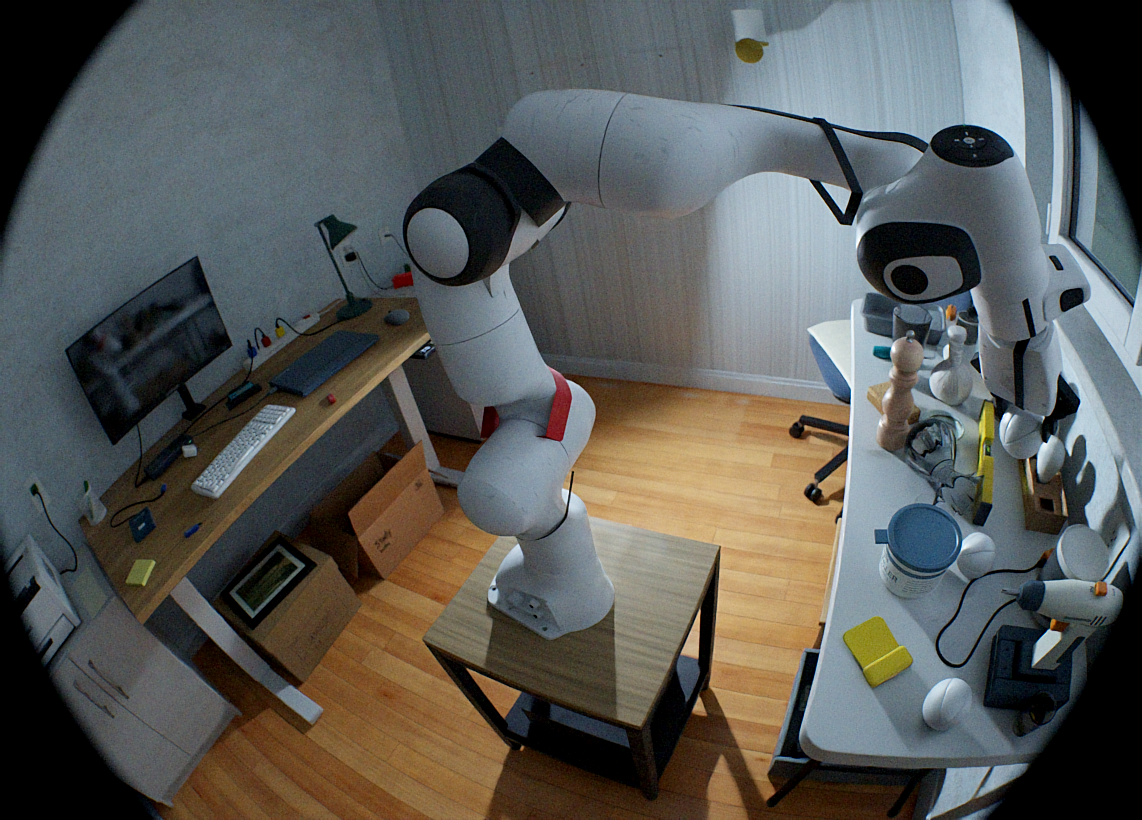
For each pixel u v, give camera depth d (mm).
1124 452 397
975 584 564
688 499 1865
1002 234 275
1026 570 533
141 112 1098
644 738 718
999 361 393
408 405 1993
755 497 1807
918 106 1311
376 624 1603
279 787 1071
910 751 412
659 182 396
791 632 1342
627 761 1003
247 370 1655
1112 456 464
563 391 685
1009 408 450
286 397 1421
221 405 1474
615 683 749
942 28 1079
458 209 428
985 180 257
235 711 1264
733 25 1364
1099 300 593
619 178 404
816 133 408
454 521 1968
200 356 1369
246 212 1625
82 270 1060
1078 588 322
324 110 1826
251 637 1296
